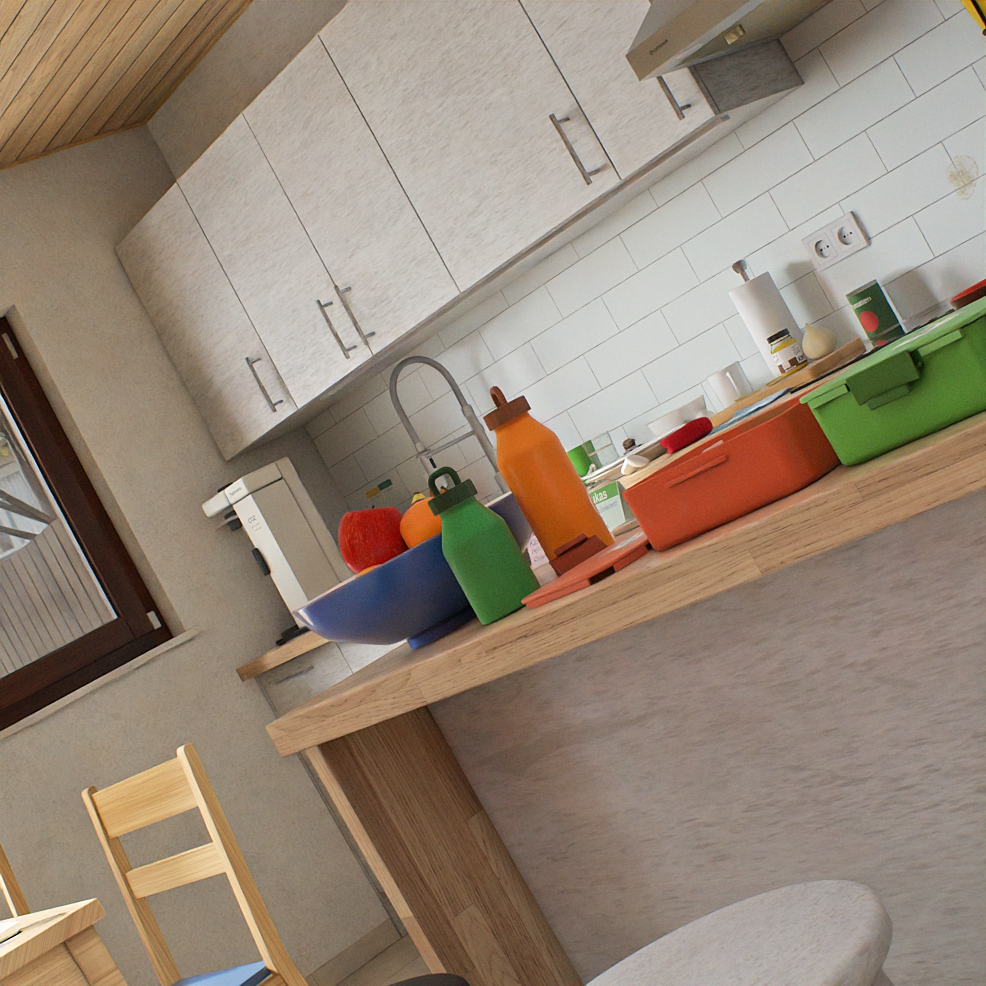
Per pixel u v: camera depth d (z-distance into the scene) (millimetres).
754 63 3331
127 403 4758
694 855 1675
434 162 3793
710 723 1585
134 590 4655
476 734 1852
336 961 4575
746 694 1537
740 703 1547
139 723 4475
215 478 4850
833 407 1186
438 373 4565
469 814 1885
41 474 4629
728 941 1226
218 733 4602
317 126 4024
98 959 2590
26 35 3893
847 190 3440
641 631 1604
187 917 4373
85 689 4377
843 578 1405
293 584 4538
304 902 4586
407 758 1862
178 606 4654
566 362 4211
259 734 4674
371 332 4163
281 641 4639
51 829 4233
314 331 4337
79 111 4650
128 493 4672
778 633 1481
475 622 1675
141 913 3246
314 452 5077
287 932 4527
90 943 2592
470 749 1871
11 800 4195
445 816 1866
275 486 4581
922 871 1464
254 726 4673
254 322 4505
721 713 1570
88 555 4621
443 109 3708
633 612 1330
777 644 1487
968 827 1407
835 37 3312
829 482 1190
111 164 4970
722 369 3666
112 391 4741
